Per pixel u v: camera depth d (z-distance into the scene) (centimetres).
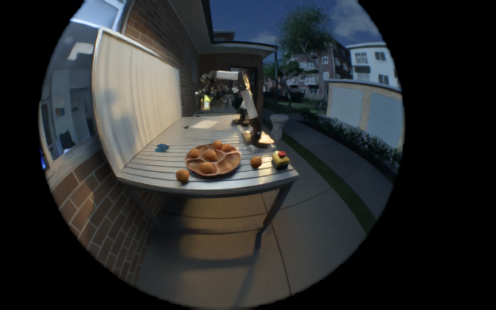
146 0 39.7
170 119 126.5
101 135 30.1
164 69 102.6
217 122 131.2
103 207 24.1
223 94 106.8
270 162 52.5
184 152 66.1
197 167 50.4
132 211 46.9
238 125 109.1
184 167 52.1
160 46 95.2
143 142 68.9
